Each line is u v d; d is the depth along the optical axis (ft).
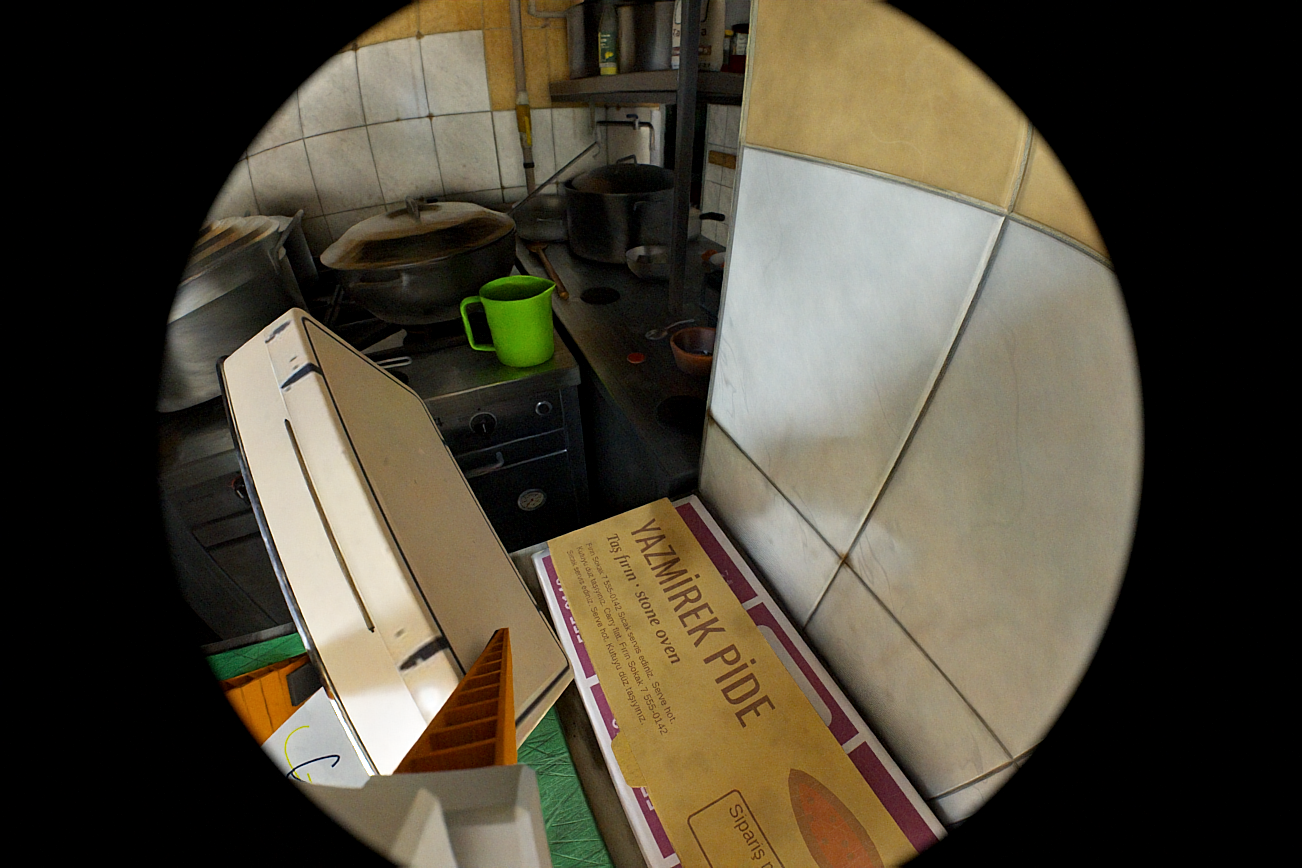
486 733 0.257
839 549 1.111
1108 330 0.463
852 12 0.633
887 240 0.753
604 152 5.246
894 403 0.842
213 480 2.150
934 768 0.931
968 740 0.822
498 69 4.217
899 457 0.867
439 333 3.143
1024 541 0.652
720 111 9.261
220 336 2.115
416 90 4.010
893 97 0.644
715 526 1.624
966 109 0.542
